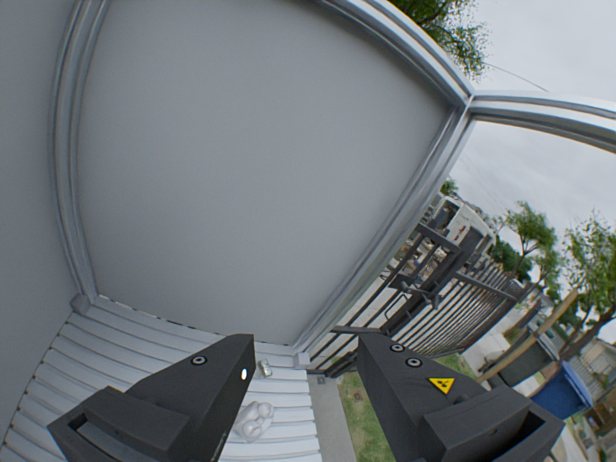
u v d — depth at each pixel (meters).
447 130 0.258
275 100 0.223
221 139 0.237
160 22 0.129
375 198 0.323
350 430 0.843
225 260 0.340
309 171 0.283
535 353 1.131
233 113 0.222
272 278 0.380
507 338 3.023
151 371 0.285
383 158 0.288
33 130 0.093
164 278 0.340
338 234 0.349
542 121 0.119
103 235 0.265
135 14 0.108
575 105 0.067
